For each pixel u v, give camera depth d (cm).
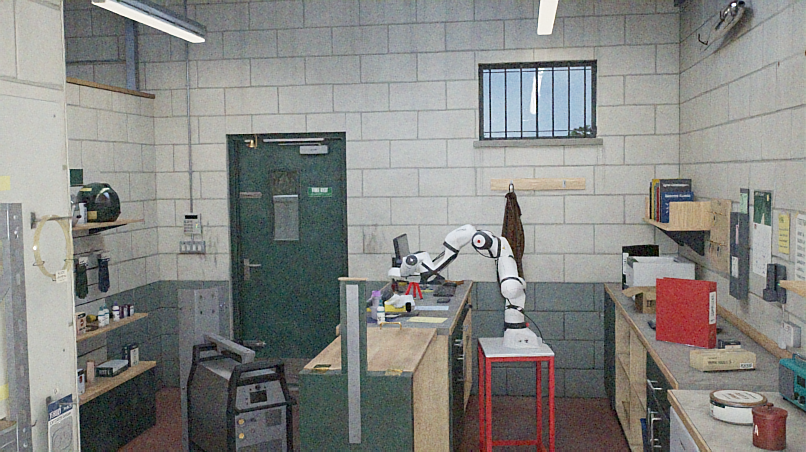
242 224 680.9
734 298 456.8
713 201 496.9
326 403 351.4
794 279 355.3
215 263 674.5
